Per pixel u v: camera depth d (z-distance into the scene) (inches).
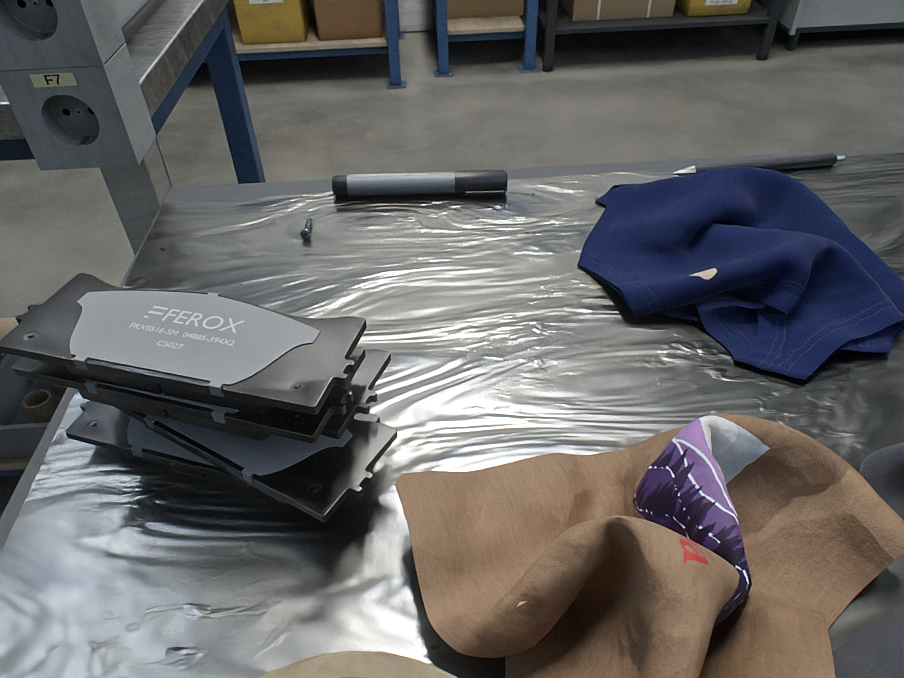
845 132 98.15
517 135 100.91
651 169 21.47
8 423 49.82
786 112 104.01
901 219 18.75
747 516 11.05
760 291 15.58
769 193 18.20
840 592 10.56
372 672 5.98
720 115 103.96
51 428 13.88
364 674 5.97
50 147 20.04
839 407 13.61
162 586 11.12
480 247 18.38
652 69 119.43
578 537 8.95
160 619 10.69
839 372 14.35
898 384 14.04
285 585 11.06
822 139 96.69
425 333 15.73
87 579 11.26
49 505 12.41
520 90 114.08
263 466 11.32
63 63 18.51
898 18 121.26
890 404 13.63
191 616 10.71
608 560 9.26
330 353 10.60
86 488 12.67
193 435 11.89
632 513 11.22
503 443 13.17
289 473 11.23
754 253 16.21
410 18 137.43
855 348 14.50
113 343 10.91
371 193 20.39
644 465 11.35
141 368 10.47
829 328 14.81
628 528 8.68
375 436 11.77
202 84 120.79
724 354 14.88
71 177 95.11
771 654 8.22
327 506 10.71
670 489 10.50
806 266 14.90
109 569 11.38
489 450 13.05
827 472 10.83
